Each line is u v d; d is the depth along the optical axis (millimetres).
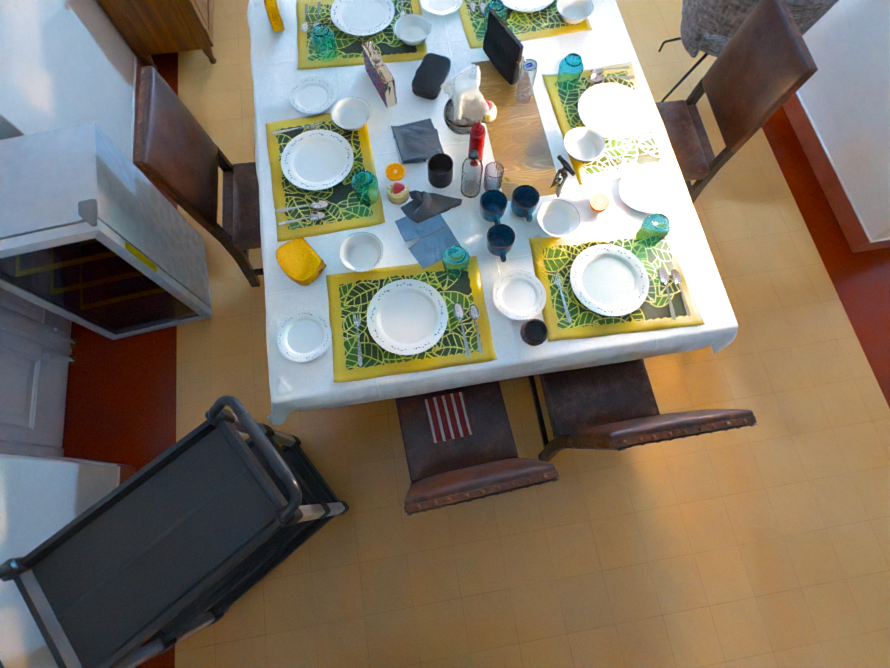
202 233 2558
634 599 2031
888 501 2161
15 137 1710
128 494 1360
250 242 2058
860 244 2499
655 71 2925
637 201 1750
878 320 2431
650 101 1899
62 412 2231
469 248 1691
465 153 1816
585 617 2009
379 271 1658
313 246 1689
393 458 2204
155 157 1578
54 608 1271
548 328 1598
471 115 1692
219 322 2403
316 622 1996
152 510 1348
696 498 2159
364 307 1617
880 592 2046
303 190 1757
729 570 2069
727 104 2019
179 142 1713
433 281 1648
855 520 2135
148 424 2244
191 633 1707
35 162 1678
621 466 2200
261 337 2380
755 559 2083
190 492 1363
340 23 1991
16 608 1500
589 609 2018
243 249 2101
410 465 1764
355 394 1544
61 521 1729
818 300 2463
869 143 2383
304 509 1450
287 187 1761
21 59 1889
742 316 2433
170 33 2680
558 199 1707
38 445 2066
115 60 2576
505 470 1262
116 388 2296
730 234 2579
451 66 1947
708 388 2316
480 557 2078
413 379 1546
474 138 1654
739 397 2303
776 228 2592
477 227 1717
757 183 2680
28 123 1872
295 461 2096
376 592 2033
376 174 1784
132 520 1339
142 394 2288
